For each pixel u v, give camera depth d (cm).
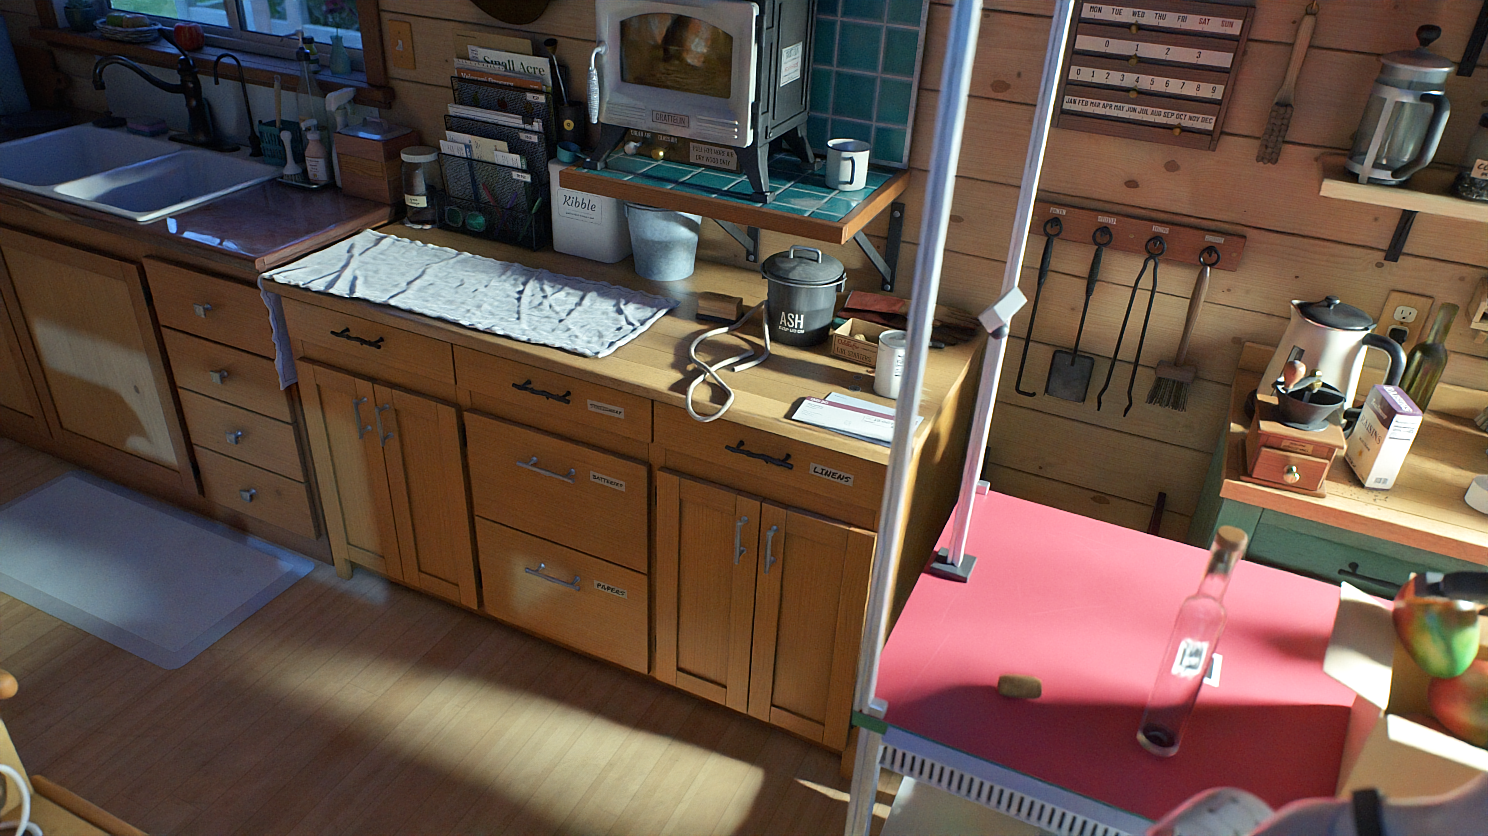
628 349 208.9
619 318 219.6
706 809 218.5
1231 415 191.2
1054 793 125.0
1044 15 196.9
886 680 139.7
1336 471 175.7
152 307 261.7
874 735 136.6
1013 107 205.8
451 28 246.3
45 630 255.6
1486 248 182.1
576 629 241.0
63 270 270.0
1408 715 126.6
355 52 283.5
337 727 233.2
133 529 289.8
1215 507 184.1
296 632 258.8
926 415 191.1
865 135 217.8
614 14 192.3
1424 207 165.6
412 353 222.4
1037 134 148.5
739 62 185.6
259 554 282.8
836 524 194.0
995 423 239.4
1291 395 171.8
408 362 224.3
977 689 139.0
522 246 254.5
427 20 256.7
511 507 231.3
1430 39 159.4
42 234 269.1
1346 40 177.2
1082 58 194.8
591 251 247.8
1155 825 91.1
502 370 213.0
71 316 278.2
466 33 245.3
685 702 244.4
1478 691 120.4
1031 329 220.0
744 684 224.6
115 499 301.5
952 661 143.4
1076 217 208.4
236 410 263.8
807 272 205.6
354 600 270.0
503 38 241.5
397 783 220.7
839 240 189.1
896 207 224.9
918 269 102.9
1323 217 190.9
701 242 251.6
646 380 198.0
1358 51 178.1
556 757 228.6
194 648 251.7
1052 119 202.3
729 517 205.4
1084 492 237.5
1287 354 182.2
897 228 227.0
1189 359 213.4
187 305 252.8
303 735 230.8
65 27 316.7
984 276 224.4
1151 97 192.8
